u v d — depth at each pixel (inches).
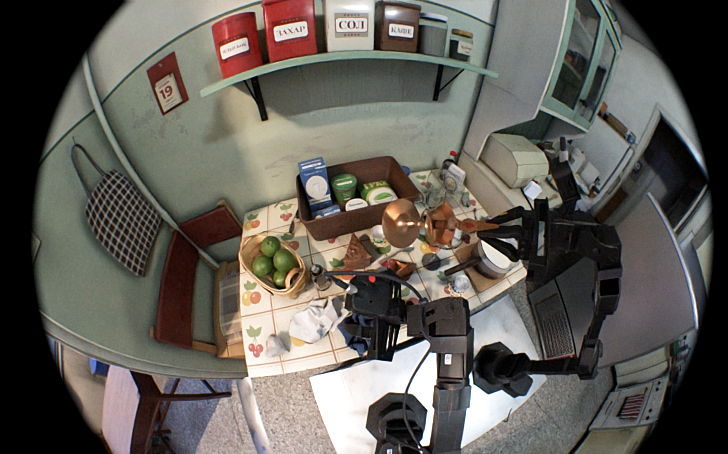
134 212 12.88
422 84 22.09
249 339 18.16
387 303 8.86
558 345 33.23
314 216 25.32
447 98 24.78
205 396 22.92
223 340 26.80
